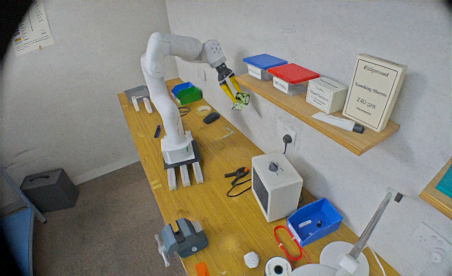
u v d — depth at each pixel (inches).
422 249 21.52
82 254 57.64
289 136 34.75
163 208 35.03
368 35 19.30
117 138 79.64
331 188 31.61
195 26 51.93
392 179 22.52
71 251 58.18
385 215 24.78
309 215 32.91
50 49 54.44
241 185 38.30
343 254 27.11
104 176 82.54
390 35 17.59
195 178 40.01
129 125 55.31
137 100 64.35
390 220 24.35
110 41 62.38
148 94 69.25
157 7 64.30
